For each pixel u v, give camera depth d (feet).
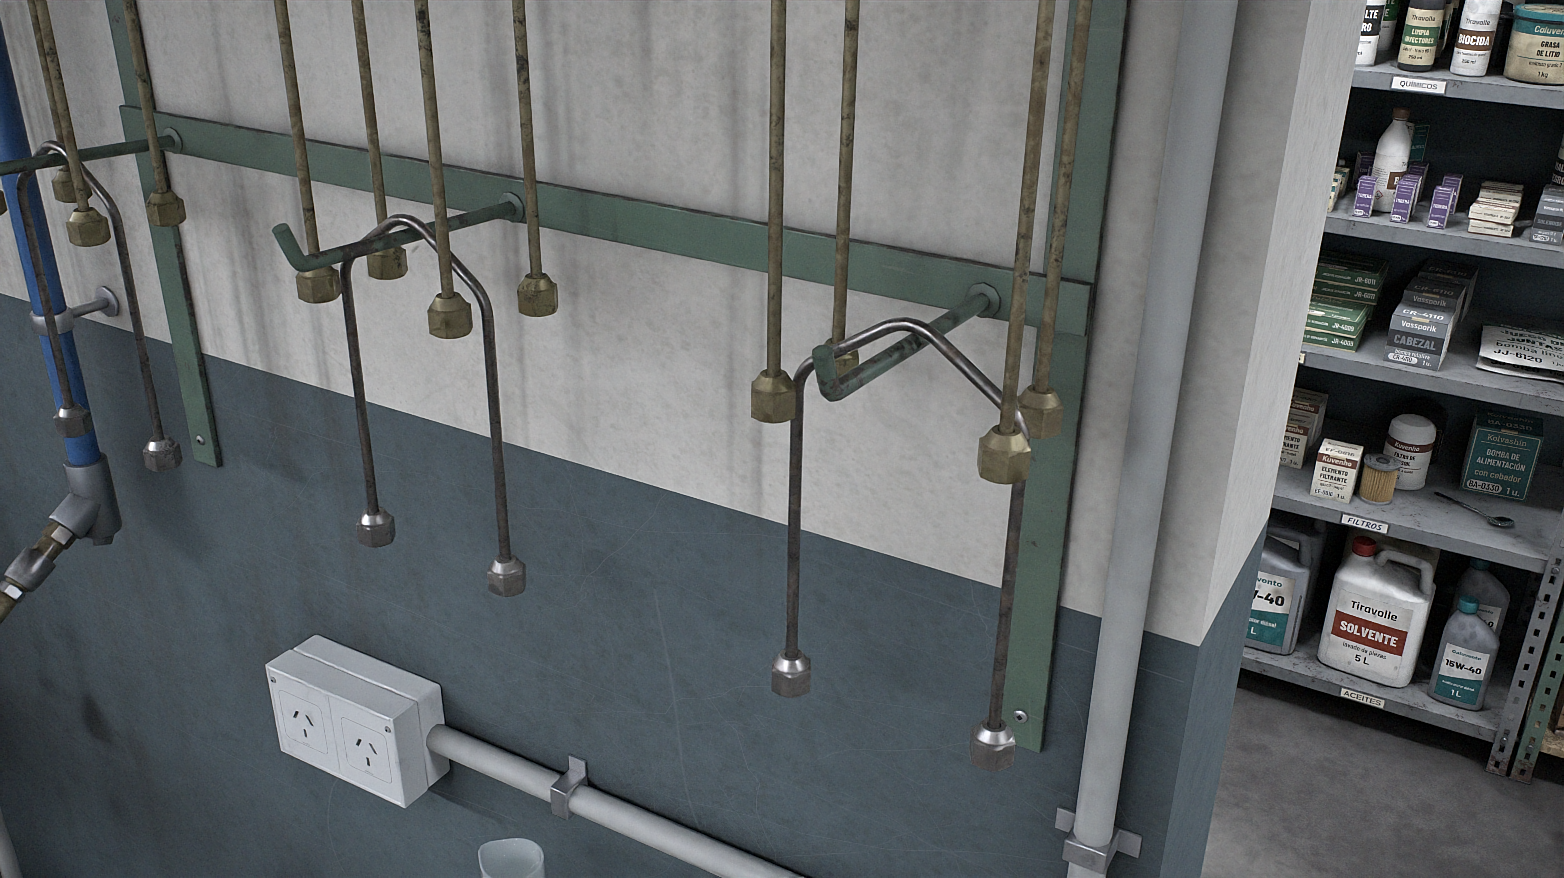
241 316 3.063
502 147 2.497
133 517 3.609
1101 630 2.180
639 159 2.354
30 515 3.880
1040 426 1.917
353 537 3.163
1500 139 9.143
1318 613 10.362
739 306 2.365
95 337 3.383
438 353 2.788
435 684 3.199
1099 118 1.912
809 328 2.309
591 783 3.064
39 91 3.124
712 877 2.976
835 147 2.155
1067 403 2.102
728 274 2.351
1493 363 8.567
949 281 2.106
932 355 2.209
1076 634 2.271
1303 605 9.764
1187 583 2.133
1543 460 9.765
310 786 3.672
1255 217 1.872
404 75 2.551
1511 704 8.981
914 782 2.576
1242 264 1.905
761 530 2.531
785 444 2.428
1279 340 2.162
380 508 2.615
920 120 2.066
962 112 2.027
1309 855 8.498
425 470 2.945
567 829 3.172
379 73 2.580
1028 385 2.142
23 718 4.399
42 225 3.073
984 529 2.284
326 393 3.015
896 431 2.299
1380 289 9.343
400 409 2.911
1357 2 2.067
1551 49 7.584
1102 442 2.115
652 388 2.534
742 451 2.483
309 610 3.363
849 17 1.854
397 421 2.931
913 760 2.556
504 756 3.119
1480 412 9.333
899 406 2.277
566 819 3.032
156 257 3.111
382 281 2.791
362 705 3.125
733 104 2.219
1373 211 8.534
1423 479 9.357
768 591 2.580
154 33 2.854
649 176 2.357
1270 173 1.841
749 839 2.869
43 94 3.121
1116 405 2.080
